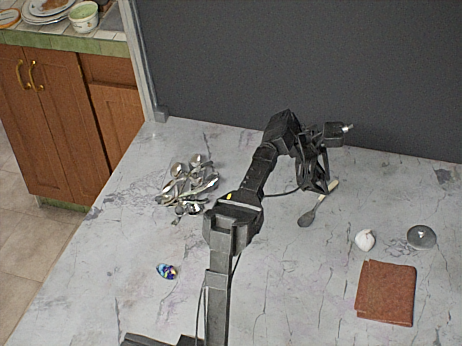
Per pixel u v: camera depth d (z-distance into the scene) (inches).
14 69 100.58
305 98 75.85
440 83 67.85
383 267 63.82
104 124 99.89
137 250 70.94
